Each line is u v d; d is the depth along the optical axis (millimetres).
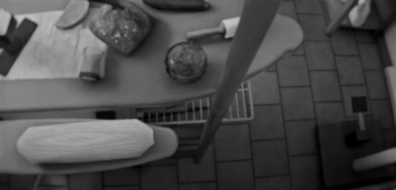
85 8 920
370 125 1867
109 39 870
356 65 2034
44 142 606
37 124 670
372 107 1966
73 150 612
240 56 379
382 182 1840
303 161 1832
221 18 982
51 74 885
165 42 944
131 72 911
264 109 1892
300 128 1882
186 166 1766
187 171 1759
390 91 1033
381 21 2025
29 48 900
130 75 908
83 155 617
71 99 874
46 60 895
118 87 896
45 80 881
